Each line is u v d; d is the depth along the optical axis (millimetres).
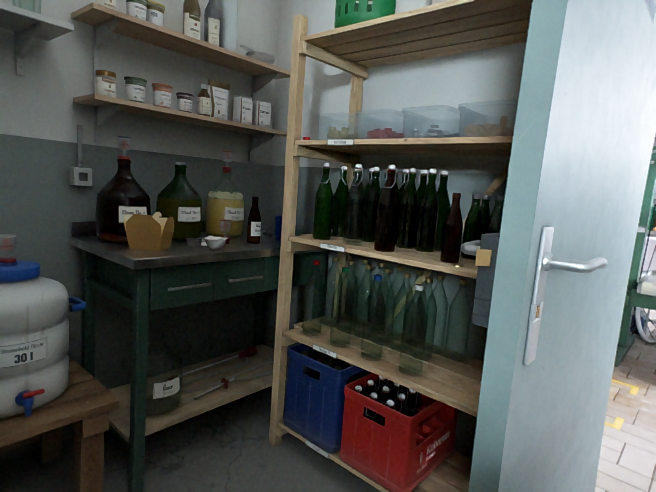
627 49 842
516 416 656
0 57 1531
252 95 2312
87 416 1391
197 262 1567
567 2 546
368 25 1471
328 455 1703
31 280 1384
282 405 1913
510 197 601
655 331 4214
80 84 1718
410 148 1534
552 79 560
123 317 1978
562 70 574
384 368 1543
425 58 1779
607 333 1211
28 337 1321
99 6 1534
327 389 1690
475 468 658
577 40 601
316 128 2239
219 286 1688
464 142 1269
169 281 1527
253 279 1756
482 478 652
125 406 1755
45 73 1630
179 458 1801
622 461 2036
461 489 1567
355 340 1800
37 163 1650
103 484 1632
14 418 1321
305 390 1773
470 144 1288
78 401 1433
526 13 1294
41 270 1711
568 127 635
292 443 1954
